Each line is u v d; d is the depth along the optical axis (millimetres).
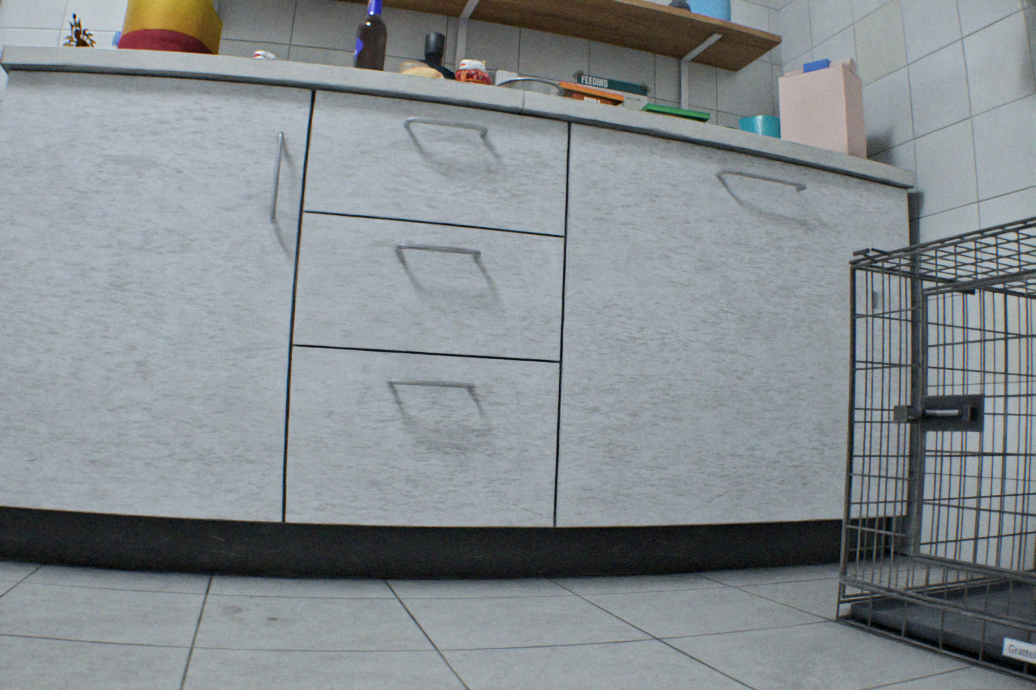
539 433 1513
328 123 1422
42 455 1242
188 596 1186
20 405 1234
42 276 1255
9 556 1270
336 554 1457
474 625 1161
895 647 1032
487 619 1201
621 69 2253
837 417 1721
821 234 1733
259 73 1367
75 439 1262
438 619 1185
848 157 1748
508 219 1516
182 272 1333
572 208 1556
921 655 984
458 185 1490
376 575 1477
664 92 2291
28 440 1235
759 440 1656
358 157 1436
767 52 2415
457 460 1464
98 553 1323
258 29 1948
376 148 1447
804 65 1903
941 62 1766
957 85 1718
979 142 1659
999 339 944
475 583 1472
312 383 1393
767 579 1569
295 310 1391
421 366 1453
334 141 1424
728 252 1656
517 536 1562
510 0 2006
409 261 1456
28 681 716
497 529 1551
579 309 1549
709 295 1636
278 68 1378
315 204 1409
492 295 1499
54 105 1269
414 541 1502
